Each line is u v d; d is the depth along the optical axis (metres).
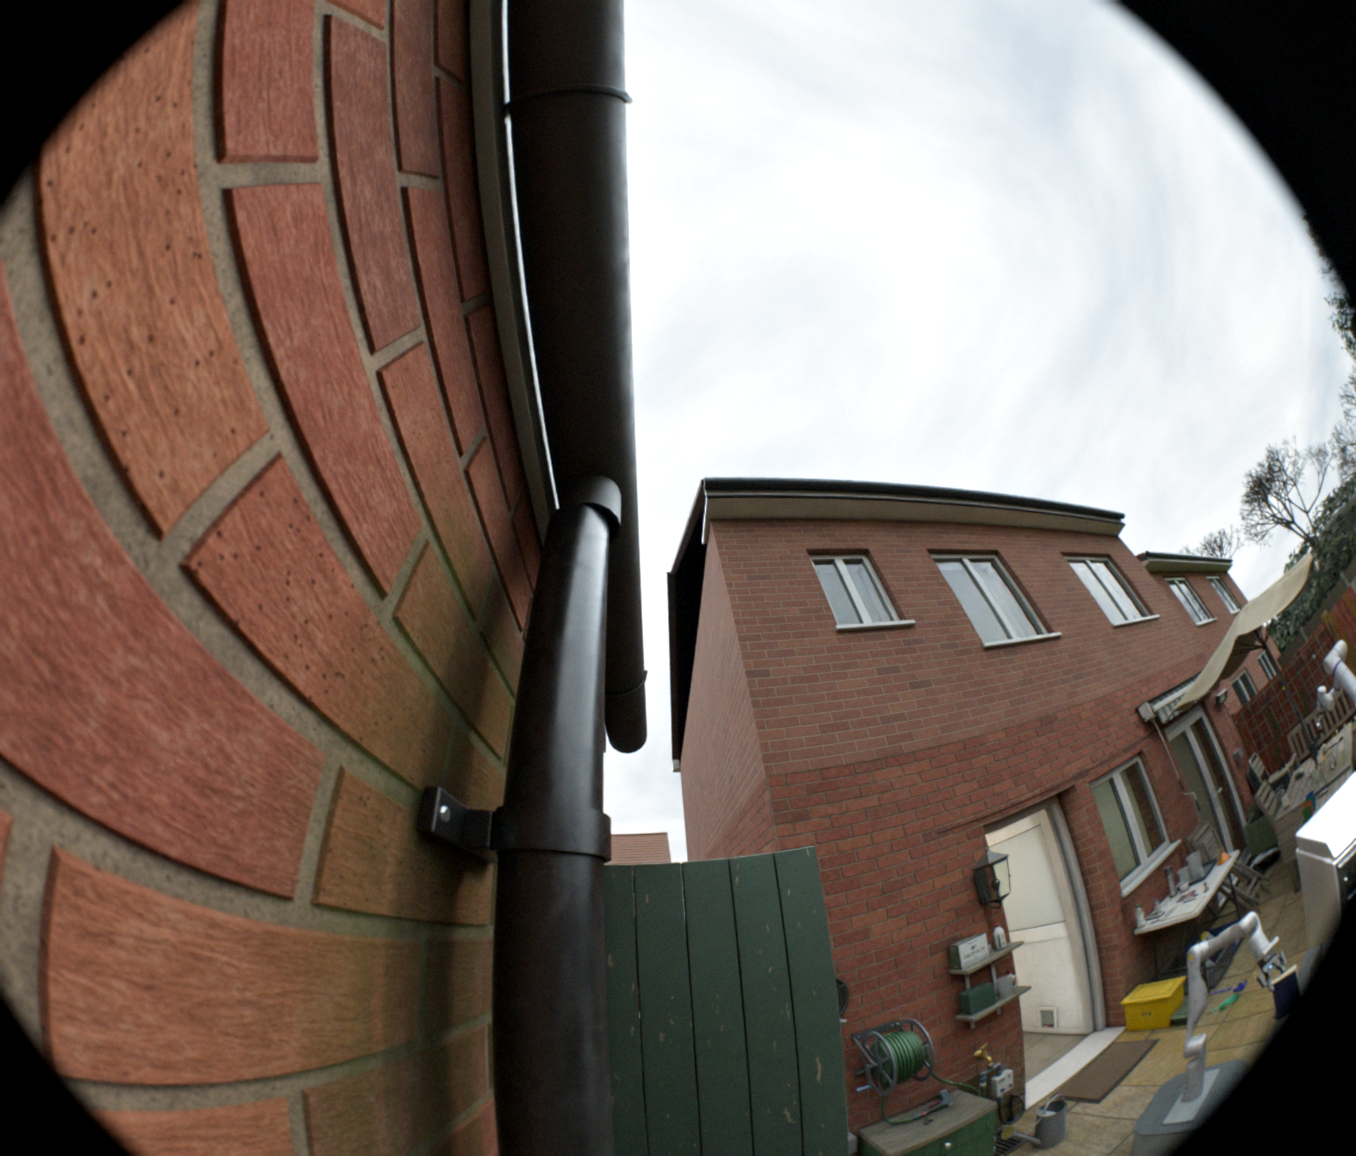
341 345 0.135
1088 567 3.658
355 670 0.162
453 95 0.140
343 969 0.100
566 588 0.348
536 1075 0.119
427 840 0.200
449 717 0.257
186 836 0.058
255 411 0.095
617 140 0.225
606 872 0.872
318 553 0.139
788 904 0.818
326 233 0.101
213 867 0.063
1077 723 2.229
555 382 0.391
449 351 0.248
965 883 1.669
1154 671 2.402
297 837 0.105
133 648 0.053
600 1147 0.095
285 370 0.105
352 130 0.081
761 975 0.700
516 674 0.417
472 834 0.225
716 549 3.635
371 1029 0.096
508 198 0.262
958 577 3.788
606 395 0.405
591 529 0.410
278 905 0.085
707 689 4.475
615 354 0.379
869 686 2.635
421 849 0.192
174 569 0.070
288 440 0.117
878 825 2.000
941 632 2.924
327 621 0.144
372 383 0.169
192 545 0.077
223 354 0.074
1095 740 2.094
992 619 3.388
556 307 0.329
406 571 0.218
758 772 2.417
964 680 2.610
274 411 0.107
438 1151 0.076
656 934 0.773
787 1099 0.467
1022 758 2.133
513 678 0.406
